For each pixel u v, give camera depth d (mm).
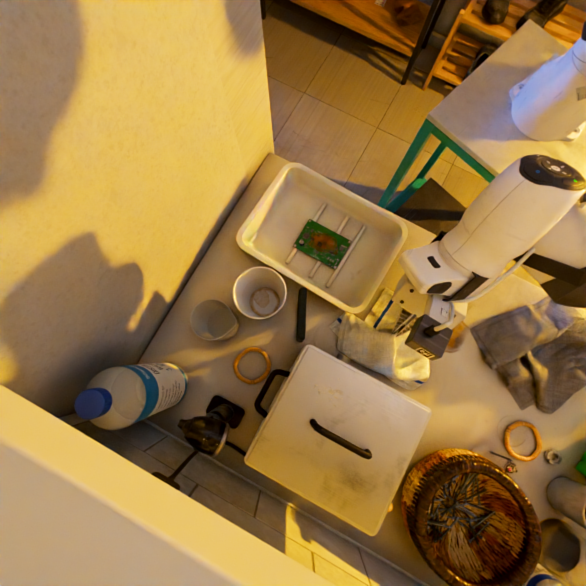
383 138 1708
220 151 512
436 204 1301
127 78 296
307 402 415
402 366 592
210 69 393
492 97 745
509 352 592
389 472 401
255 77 497
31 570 78
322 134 1709
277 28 1824
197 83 384
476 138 726
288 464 402
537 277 411
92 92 272
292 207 670
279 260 650
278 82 1763
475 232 377
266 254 652
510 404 608
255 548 93
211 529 91
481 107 740
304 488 397
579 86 609
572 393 592
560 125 687
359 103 1744
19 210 265
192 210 525
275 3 1853
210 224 614
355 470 401
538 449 587
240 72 454
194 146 442
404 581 529
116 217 372
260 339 625
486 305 641
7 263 279
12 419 92
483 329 627
